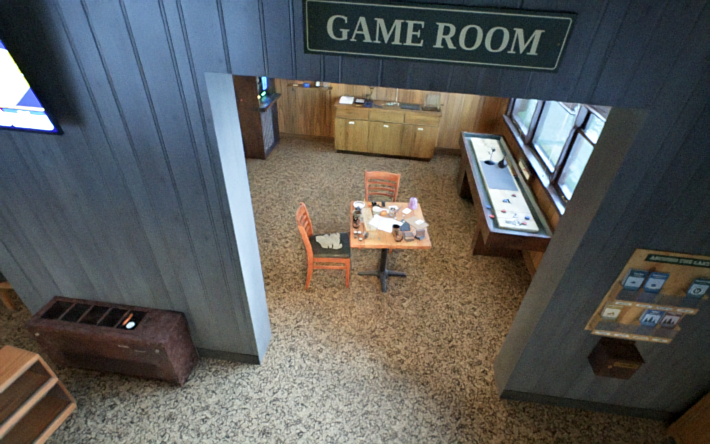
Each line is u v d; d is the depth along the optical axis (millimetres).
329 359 3230
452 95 6322
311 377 3081
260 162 6267
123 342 2658
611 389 2787
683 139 1657
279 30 1588
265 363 3166
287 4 1526
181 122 1900
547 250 2438
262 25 1585
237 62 1689
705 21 1395
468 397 3008
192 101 1826
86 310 2961
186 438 2644
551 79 1575
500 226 3740
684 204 1839
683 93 1547
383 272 4048
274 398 2918
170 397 2882
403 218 3693
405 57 1571
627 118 1747
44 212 2396
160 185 2155
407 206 3942
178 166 2062
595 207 1932
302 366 3160
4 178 2266
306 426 2755
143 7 1598
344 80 1679
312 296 3826
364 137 6437
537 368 2744
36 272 2775
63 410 2685
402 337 3461
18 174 2233
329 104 6667
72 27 1684
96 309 2826
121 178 2159
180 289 2693
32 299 2976
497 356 3170
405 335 3482
